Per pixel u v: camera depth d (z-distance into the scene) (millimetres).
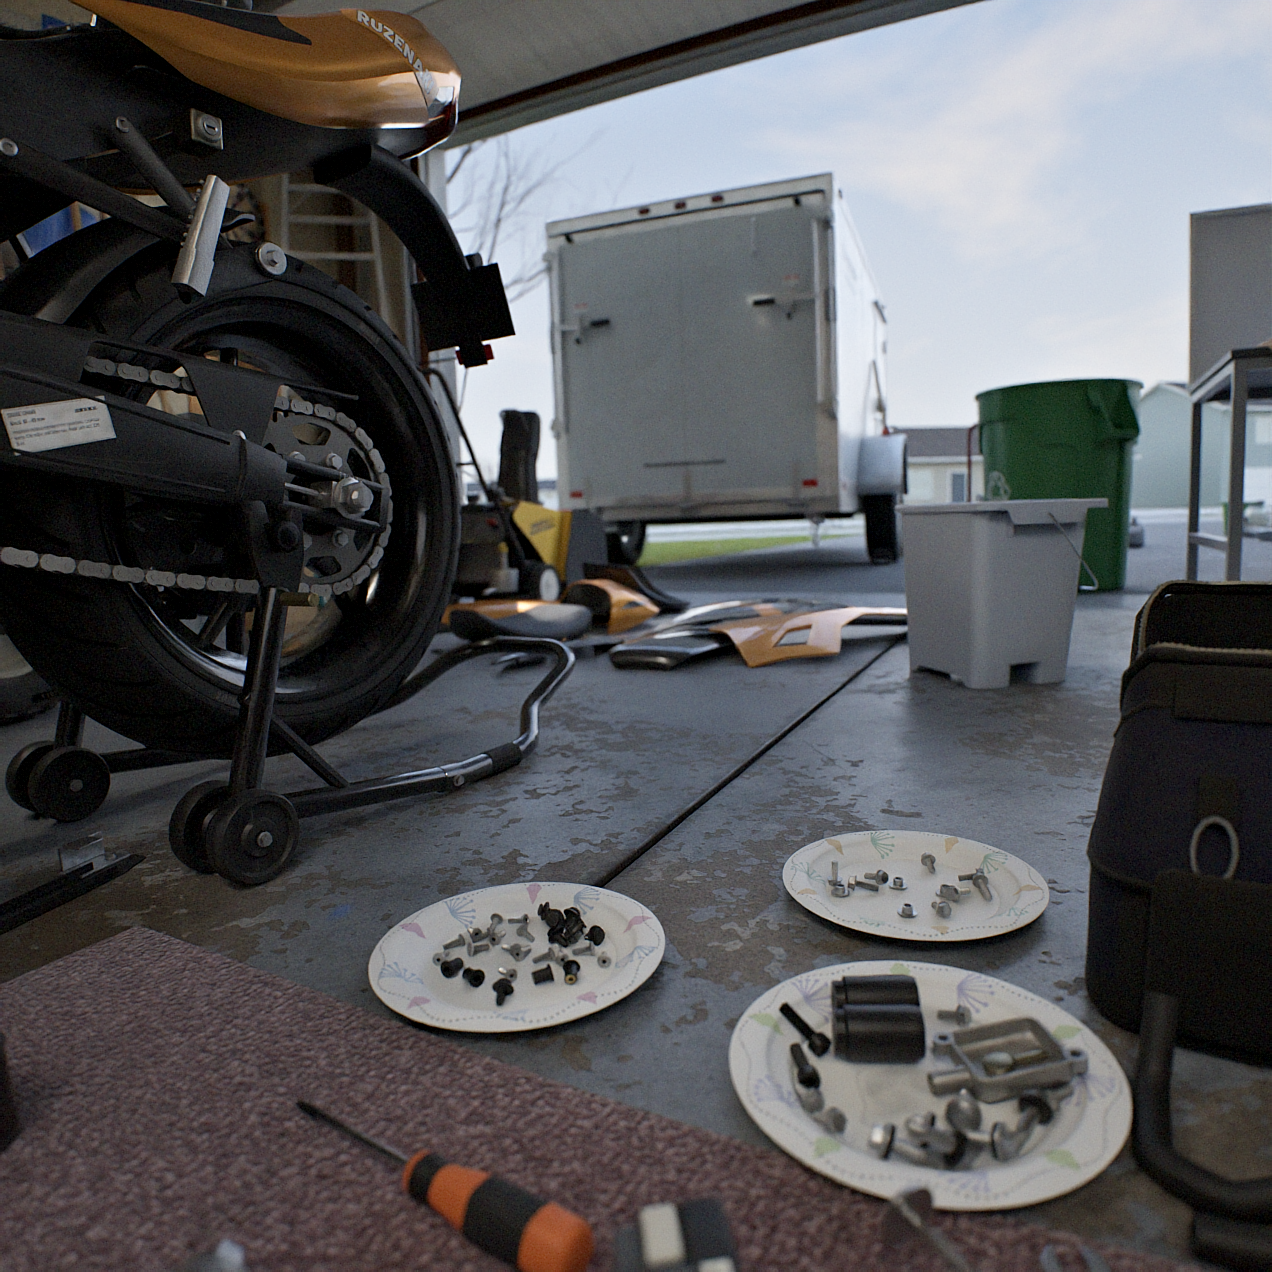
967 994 537
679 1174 405
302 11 2904
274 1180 405
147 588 845
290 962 635
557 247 4509
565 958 616
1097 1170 376
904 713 1354
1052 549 1484
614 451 4559
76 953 642
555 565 3316
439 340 1356
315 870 812
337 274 3982
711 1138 429
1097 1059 454
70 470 675
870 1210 376
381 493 973
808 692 1546
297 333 979
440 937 659
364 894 755
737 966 610
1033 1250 346
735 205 4164
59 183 666
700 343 4308
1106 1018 519
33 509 733
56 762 948
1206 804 472
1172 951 465
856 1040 480
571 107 3524
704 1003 564
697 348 4317
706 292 4259
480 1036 535
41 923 704
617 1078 488
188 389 808
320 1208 387
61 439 666
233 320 892
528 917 685
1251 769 472
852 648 2024
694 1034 529
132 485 723
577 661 1997
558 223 4540
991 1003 526
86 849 833
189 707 855
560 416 4641
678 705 1483
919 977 554
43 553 741
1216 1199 351
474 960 630
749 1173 403
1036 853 781
